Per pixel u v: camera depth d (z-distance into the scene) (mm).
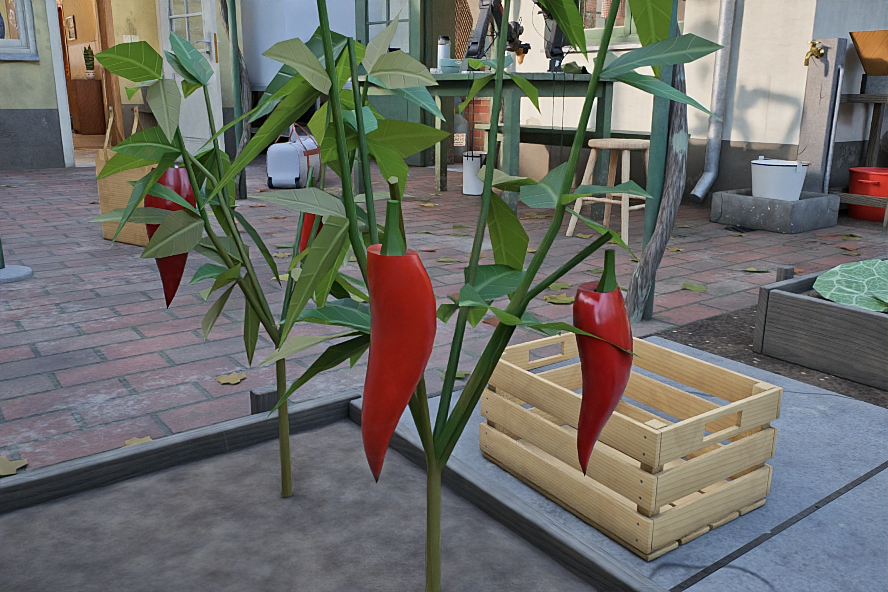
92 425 1529
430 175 6146
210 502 956
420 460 1067
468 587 795
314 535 885
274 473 1027
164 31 6736
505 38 606
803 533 1171
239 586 795
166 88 733
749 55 4199
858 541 1151
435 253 3180
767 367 1881
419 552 854
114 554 846
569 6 629
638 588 765
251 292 919
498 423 1341
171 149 768
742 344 2053
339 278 868
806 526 1190
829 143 3957
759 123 4211
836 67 3854
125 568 823
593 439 569
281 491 983
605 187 520
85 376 1790
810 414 1607
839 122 4261
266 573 817
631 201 4721
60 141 6495
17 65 6190
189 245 778
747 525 1192
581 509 1188
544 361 1437
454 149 7138
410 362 436
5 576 808
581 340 543
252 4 7417
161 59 728
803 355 1880
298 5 6954
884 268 1944
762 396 1169
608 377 539
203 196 918
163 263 904
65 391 1700
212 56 6269
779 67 4072
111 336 2081
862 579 1061
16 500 953
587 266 2963
